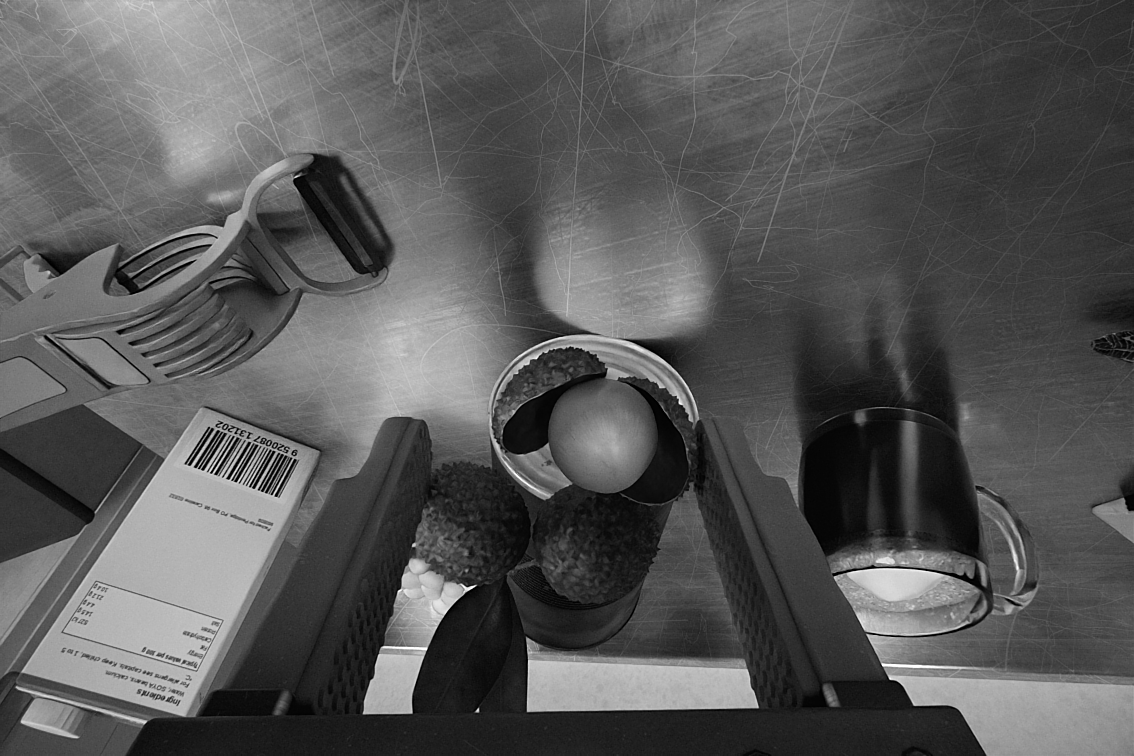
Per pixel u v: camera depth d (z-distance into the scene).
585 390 0.174
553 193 0.287
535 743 0.087
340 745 0.086
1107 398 0.321
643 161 0.268
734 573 0.148
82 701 0.372
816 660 0.112
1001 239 0.266
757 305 0.315
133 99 0.289
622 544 0.194
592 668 0.586
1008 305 0.290
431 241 0.321
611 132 0.261
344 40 0.251
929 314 0.301
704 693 0.533
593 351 0.344
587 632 0.420
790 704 0.111
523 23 0.235
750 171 0.263
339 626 0.119
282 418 0.476
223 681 1.363
